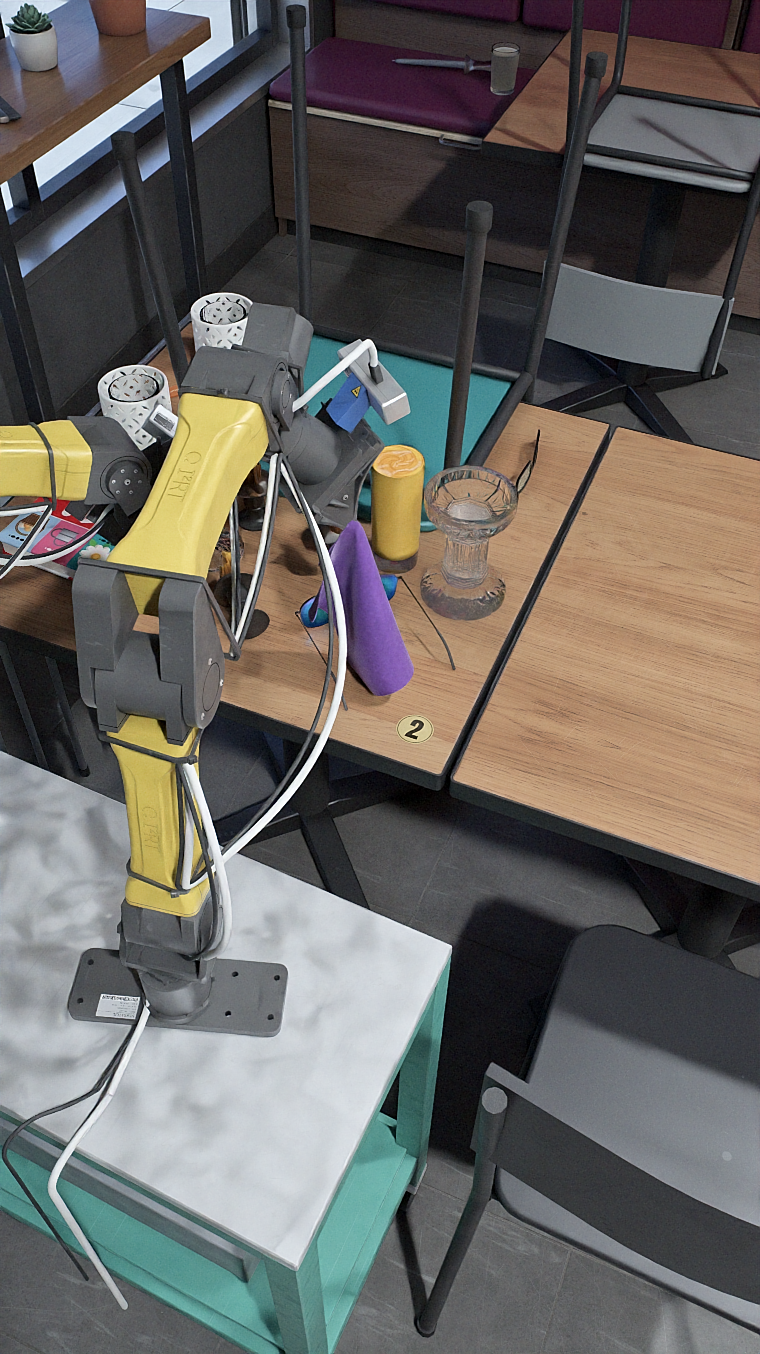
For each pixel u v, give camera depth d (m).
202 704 0.816
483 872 1.995
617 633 1.356
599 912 1.943
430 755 1.231
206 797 2.099
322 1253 1.376
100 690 0.814
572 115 2.139
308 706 1.276
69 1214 1.012
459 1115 1.708
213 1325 1.335
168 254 3.009
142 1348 1.500
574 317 2.397
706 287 3.096
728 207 2.926
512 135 2.299
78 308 2.707
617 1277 1.561
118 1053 1.028
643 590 1.407
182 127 2.405
